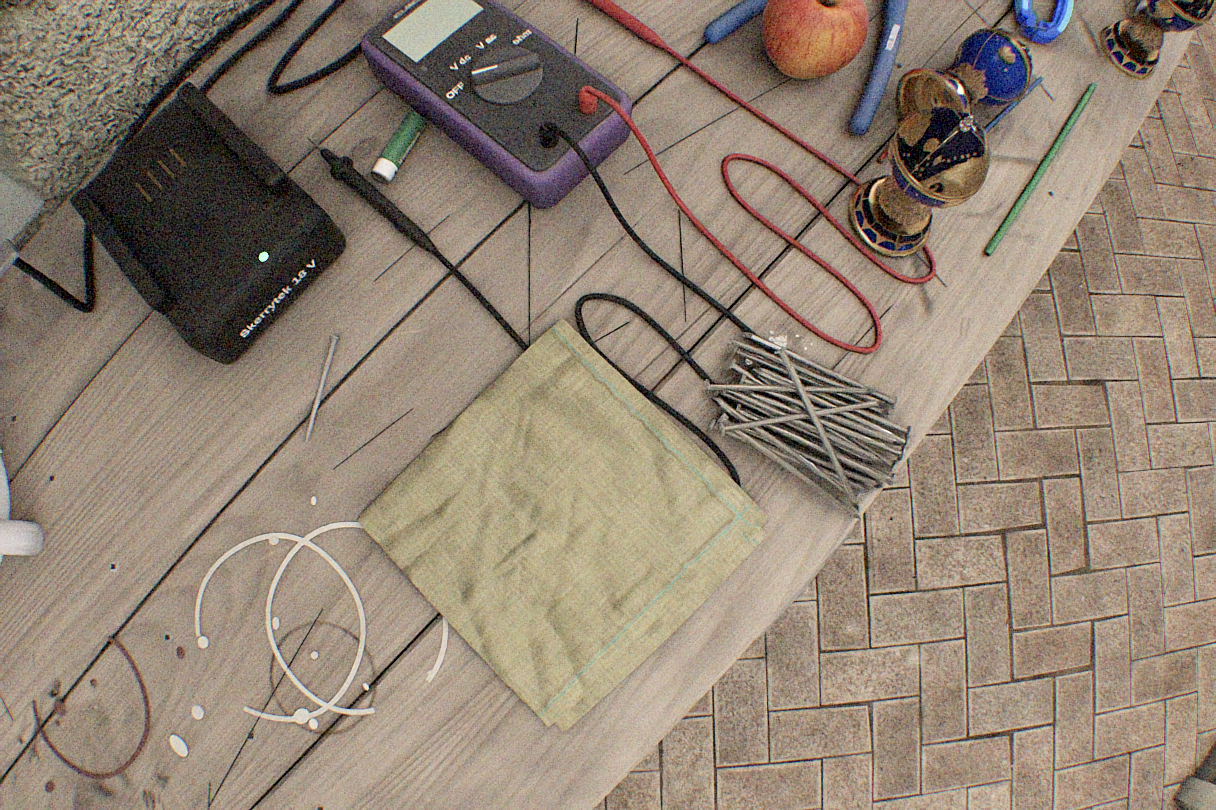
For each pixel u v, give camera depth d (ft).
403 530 1.258
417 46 1.324
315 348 1.341
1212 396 4.326
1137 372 4.381
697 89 1.446
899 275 1.352
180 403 1.323
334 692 1.221
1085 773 3.858
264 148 1.430
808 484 1.255
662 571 1.245
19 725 1.193
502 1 1.495
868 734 3.957
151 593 1.260
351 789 1.186
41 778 1.174
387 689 1.222
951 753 3.913
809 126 1.429
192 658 1.230
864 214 1.333
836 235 1.380
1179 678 3.953
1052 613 4.078
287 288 1.267
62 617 1.240
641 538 1.256
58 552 1.265
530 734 1.208
